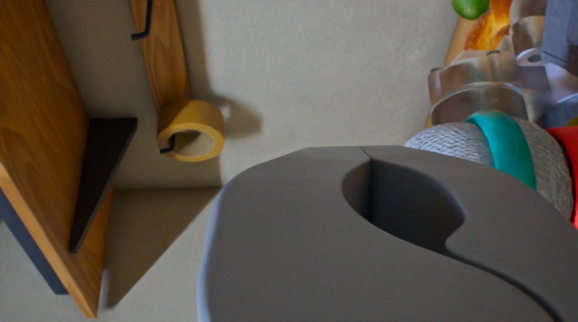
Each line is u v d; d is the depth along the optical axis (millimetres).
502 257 101
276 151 1259
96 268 1175
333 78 1091
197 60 1044
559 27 352
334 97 1131
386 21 988
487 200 120
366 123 1196
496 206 118
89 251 1131
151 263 1261
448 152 255
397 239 107
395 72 1084
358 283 94
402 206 147
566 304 89
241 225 112
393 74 1088
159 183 1338
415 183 141
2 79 770
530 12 504
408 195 144
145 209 1326
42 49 912
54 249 947
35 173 874
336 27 995
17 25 821
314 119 1181
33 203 864
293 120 1181
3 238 1286
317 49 1033
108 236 1291
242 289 93
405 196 145
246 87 1102
